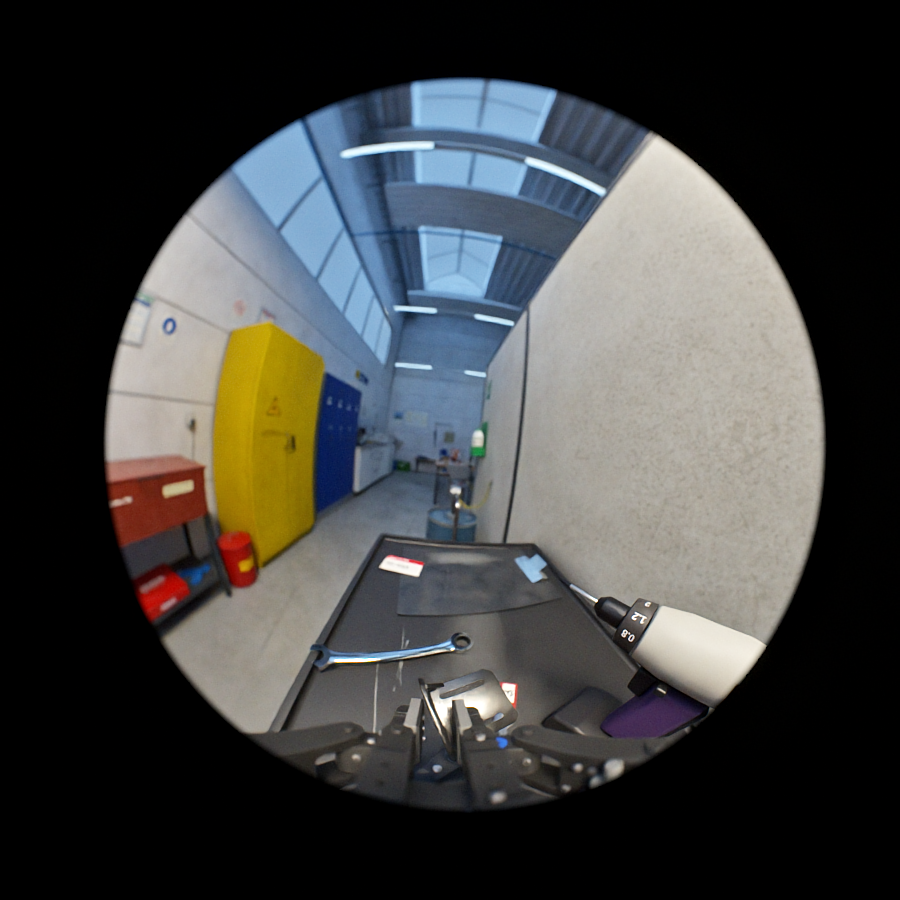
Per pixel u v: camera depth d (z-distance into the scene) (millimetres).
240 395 974
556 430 590
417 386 6966
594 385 420
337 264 2176
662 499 222
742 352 91
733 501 108
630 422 309
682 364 191
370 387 4925
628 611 96
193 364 640
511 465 965
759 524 67
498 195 1783
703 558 129
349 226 1914
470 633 246
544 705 115
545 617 281
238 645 371
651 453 256
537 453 705
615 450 344
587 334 440
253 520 1019
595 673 146
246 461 1002
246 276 837
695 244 99
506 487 996
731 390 116
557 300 588
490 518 1206
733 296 79
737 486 105
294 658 512
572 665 170
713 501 136
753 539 70
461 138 980
